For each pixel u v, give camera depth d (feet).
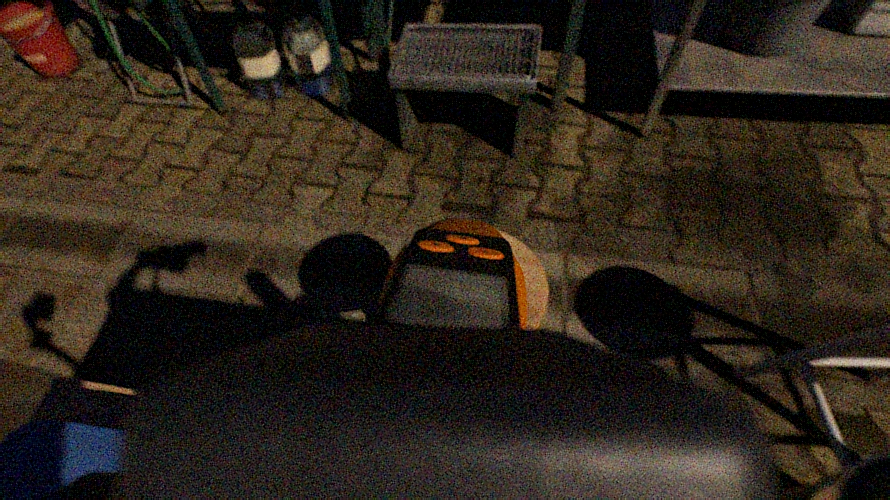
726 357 4.020
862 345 2.901
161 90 6.594
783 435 3.648
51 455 1.266
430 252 0.399
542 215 5.046
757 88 4.786
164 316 4.824
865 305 4.153
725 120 5.505
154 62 7.414
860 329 4.026
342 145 5.936
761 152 5.200
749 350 4.038
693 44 5.267
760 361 3.973
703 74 4.982
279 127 6.250
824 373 3.867
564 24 6.857
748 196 4.890
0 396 4.524
